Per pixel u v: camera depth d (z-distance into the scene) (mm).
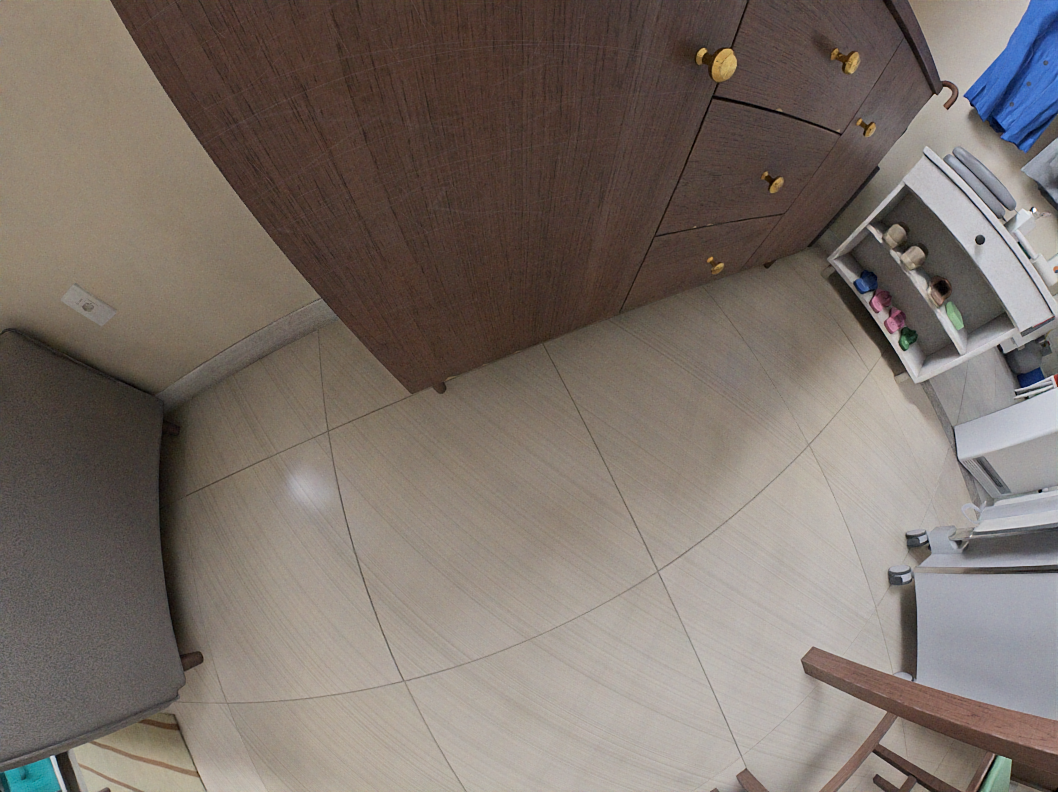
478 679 421
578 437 627
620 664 433
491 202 247
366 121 140
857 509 531
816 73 171
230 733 267
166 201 263
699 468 598
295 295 609
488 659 440
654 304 782
